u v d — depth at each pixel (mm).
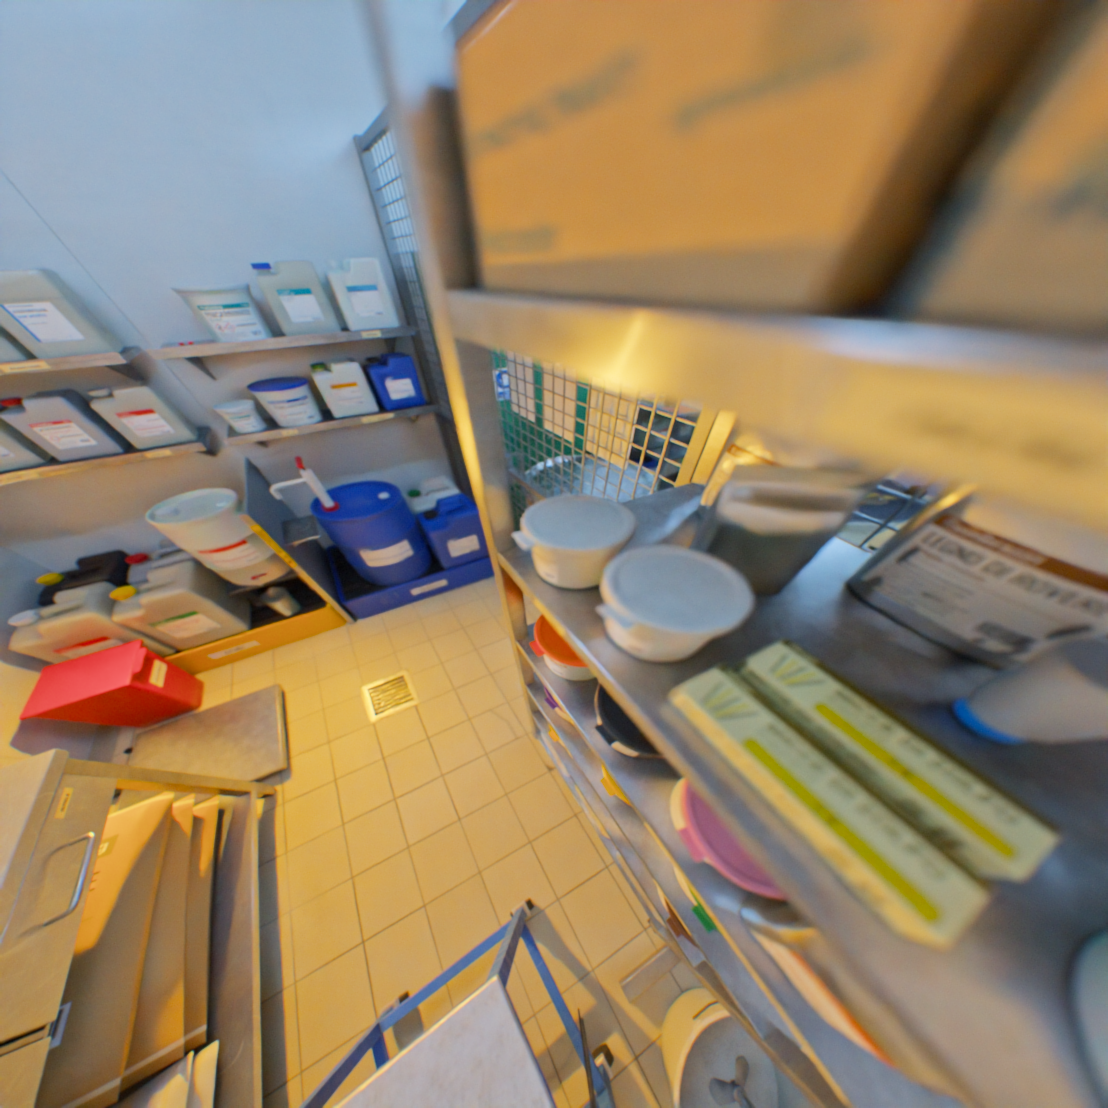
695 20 90
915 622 343
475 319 213
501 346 202
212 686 1742
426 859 1214
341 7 1012
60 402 1200
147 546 1849
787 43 80
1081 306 71
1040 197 69
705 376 107
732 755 254
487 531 442
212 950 965
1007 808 212
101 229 1107
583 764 767
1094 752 261
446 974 903
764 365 92
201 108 1033
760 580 368
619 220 132
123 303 1232
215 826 1147
